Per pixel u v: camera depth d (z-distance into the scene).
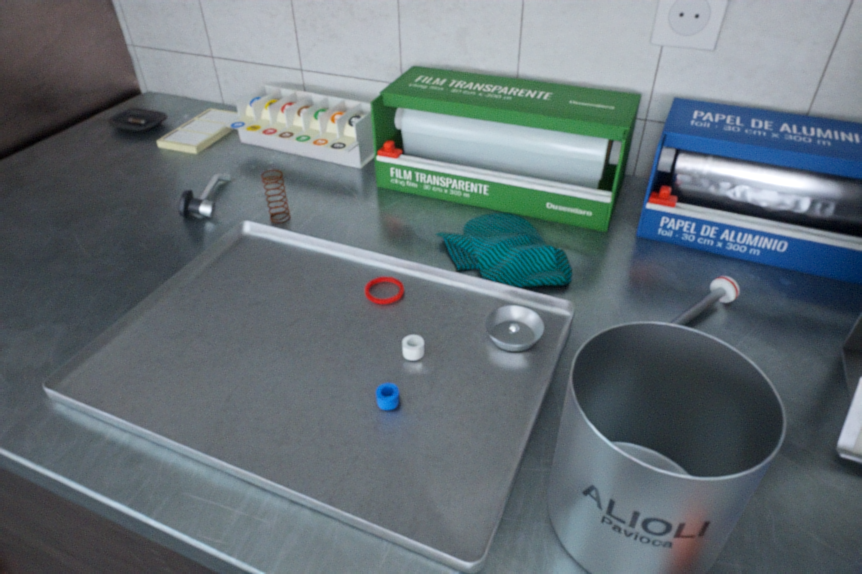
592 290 0.719
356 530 0.485
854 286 0.717
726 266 0.751
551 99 0.826
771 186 0.740
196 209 0.845
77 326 0.683
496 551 0.469
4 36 0.993
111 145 1.052
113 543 0.712
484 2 0.880
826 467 0.523
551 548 0.470
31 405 0.593
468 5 0.892
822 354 0.630
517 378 0.608
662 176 0.894
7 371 0.629
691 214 0.757
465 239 0.784
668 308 0.691
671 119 0.768
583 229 0.822
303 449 0.544
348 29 0.994
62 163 1.001
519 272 0.731
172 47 1.168
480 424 0.563
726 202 0.772
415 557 0.467
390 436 0.554
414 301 0.705
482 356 0.633
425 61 0.972
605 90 0.849
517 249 0.747
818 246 0.713
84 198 0.909
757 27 0.762
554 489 0.464
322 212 0.867
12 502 0.800
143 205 0.890
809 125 0.747
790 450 0.538
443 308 0.694
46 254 0.795
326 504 0.481
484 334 0.659
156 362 0.633
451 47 0.940
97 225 0.849
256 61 1.107
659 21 0.796
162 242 0.813
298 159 0.999
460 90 0.857
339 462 0.533
